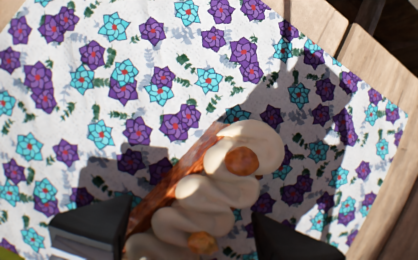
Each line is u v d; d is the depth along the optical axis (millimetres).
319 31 242
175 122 182
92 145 158
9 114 141
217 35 209
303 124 214
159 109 181
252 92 207
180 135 181
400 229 219
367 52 256
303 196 197
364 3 906
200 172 151
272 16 229
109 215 104
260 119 204
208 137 171
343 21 254
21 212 122
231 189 143
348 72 242
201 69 199
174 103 186
